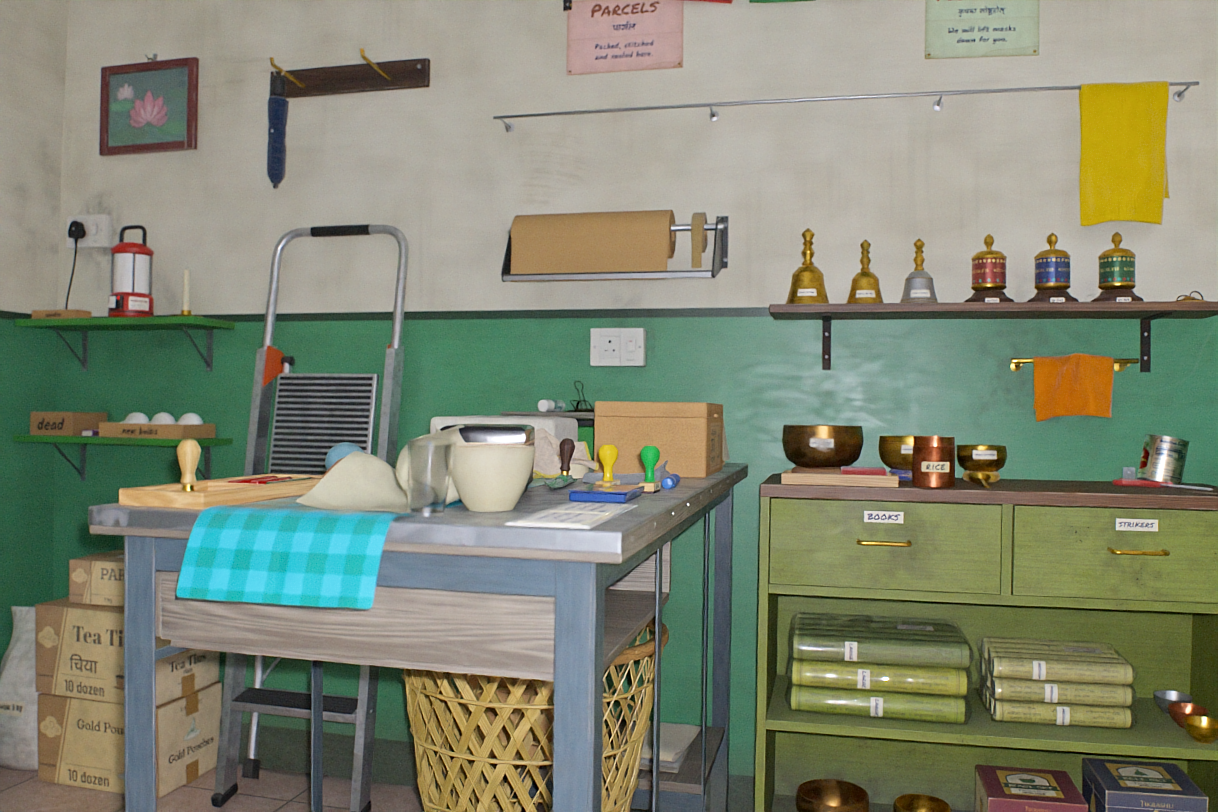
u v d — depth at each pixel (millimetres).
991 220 2046
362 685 2143
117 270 2391
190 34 2508
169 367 2509
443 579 961
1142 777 1794
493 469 1023
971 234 2055
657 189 2214
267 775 2380
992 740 1715
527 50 2290
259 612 1046
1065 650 1844
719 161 2182
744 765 2154
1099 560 1670
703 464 1650
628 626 1190
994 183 2045
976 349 2050
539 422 1708
